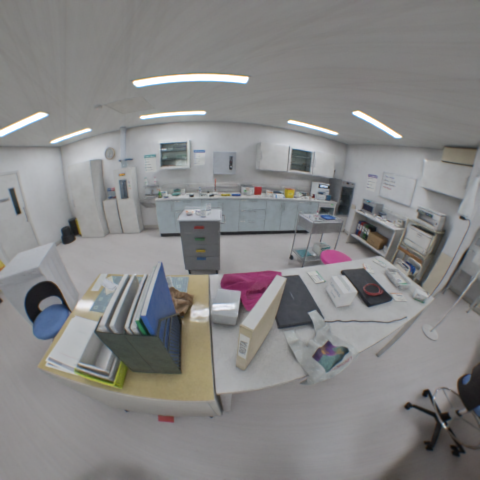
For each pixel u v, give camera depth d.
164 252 2.920
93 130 2.232
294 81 1.183
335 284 0.827
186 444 0.531
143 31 0.443
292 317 0.713
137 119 2.338
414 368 0.779
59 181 2.663
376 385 0.796
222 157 3.247
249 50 0.765
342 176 4.080
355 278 0.968
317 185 3.736
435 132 0.956
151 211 3.754
